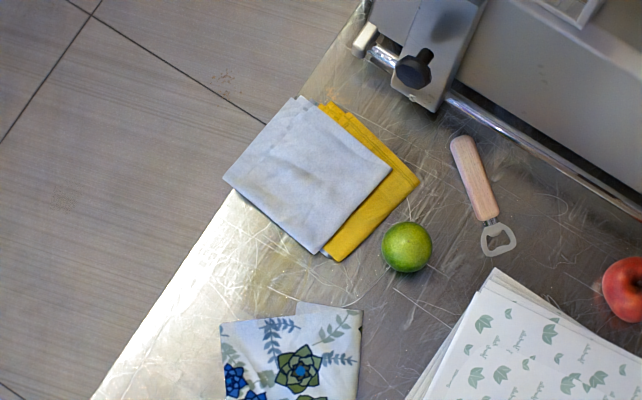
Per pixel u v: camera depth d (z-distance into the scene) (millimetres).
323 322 1835
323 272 1857
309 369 1828
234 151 2776
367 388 1828
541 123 1808
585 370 1819
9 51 2816
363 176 1866
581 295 1850
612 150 1775
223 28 2824
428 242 1819
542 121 1805
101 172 2768
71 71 2807
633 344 1838
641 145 1741
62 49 2817
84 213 2753
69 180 2765
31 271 2732
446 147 1888
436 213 1871
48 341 2706
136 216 2752
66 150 2777
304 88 1904
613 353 1823
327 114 1889
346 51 1914
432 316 1845
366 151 1874
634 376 1817
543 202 1874
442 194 1876
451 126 1894
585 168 1882
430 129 1893
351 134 1883
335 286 1853
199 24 2825
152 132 2783
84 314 2716
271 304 1849
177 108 2792
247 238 1866
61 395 2686
